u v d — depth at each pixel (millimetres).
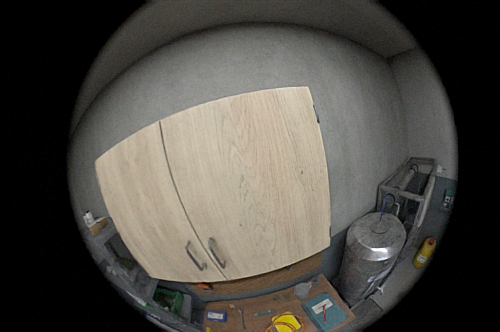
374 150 736
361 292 382
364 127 695
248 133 291
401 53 476
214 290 605
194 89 497
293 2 329
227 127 281
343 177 688
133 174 240
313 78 596
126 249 453
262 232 322
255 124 292
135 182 243
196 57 473
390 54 625
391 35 315
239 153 292
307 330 256
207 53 482
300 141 316
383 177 797
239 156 293
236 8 352
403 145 869
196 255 294
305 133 317
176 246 280
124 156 228
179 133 261
